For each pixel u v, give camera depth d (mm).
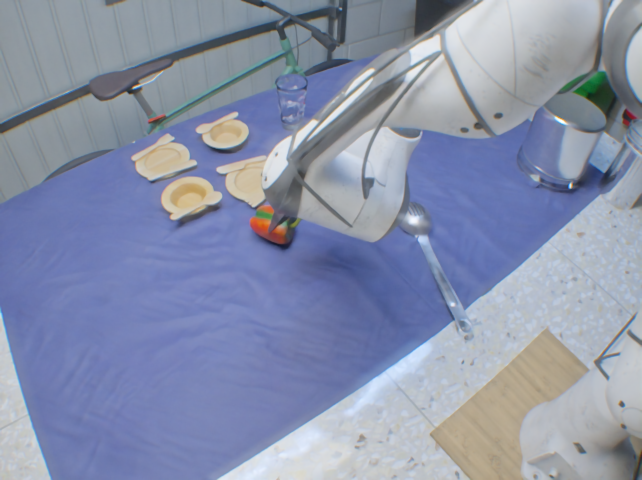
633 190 996
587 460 551
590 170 1140
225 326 808
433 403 726
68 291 837
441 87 382
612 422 483
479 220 998
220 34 1977
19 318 789
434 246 940
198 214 976
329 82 1352
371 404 724
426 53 393
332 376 753
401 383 749
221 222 968
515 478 631
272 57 1641
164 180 1048
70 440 648
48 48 1511
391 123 427
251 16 2013
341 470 652
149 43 1788
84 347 761
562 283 892
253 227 906
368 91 407
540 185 1069
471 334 812
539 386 734
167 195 974
